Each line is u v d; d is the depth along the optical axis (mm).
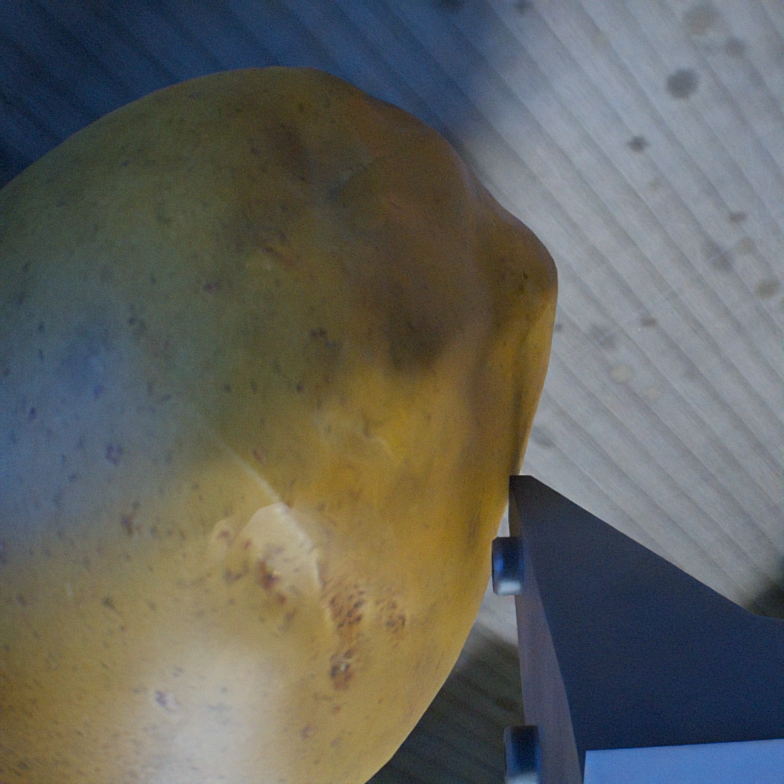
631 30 143
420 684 129
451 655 134
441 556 119
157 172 102
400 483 108
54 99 137
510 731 104
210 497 97
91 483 96
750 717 81
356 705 119
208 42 136
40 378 97
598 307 171
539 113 149
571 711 80
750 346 180
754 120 153
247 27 135
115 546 97
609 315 172
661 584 102
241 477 97
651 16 142
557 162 154
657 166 156
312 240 101
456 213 116
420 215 111
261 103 110
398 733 132
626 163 155
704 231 165
